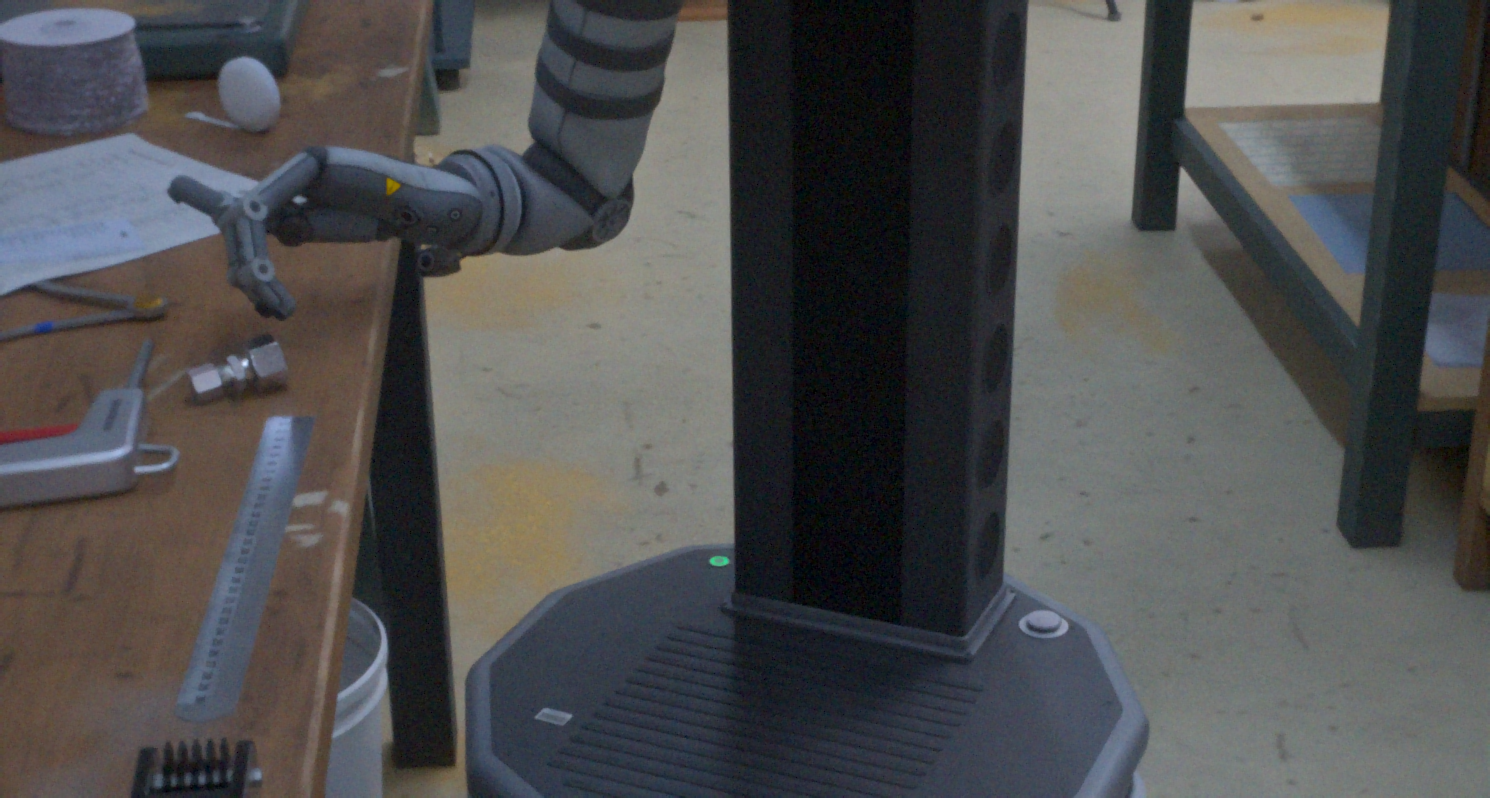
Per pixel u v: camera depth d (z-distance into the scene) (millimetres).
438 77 4784
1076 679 2213
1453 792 2518
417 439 2384
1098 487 3173
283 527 1189
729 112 2108
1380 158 2841
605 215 1509
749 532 2287
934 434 2163
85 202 1624
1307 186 3660
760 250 2153
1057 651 2259
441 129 4562
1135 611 2869
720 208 4162
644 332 3653
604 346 3603
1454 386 2976
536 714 2155
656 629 2295
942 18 1993
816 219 2117
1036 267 3907
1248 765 2564
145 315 1431
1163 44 3917
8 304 1459
